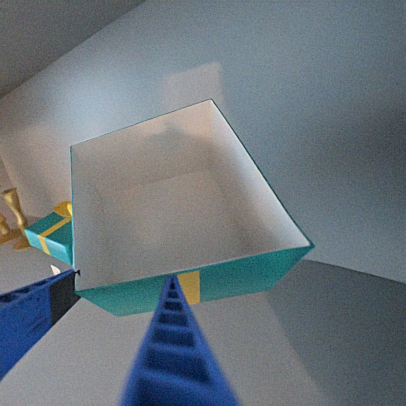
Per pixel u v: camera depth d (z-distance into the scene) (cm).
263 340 23.0
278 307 25.3
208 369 5.8
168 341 7.5
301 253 12.5
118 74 37.6
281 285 27.4
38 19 26.0
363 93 22.6
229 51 26.8
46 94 51.1
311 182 26.5
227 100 28.9
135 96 37.1
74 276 15.2
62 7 25.1
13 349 10.0
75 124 48.6
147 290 15.5
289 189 28.0
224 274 14.3
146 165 25.9
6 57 34.5
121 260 24.4
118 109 40.1
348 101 23.0
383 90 22.2
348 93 22.9
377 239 26.0
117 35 35.2
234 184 20.3
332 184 25.6
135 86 36.4
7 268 52.1
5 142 72.4
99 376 24.3
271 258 12.8
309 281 27.2
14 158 72.6
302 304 25.2
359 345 22.5
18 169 73.7
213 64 28.4
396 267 26.5
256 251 19.3
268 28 24.1
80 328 31.0
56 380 25.4
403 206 24.3
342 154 24.4
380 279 27.0
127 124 40.1
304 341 22.6
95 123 44.8
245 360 21.9
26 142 64.3
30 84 53.4
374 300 25.3
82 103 45.1
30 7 22.9
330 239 27.7
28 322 11.1
